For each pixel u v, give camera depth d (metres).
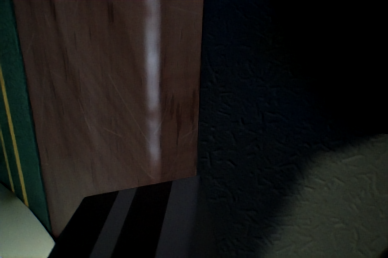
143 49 0.188
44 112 0.239
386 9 0.913
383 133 0.882
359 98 0.850
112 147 0.224
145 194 0.093
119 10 0.185
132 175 0.226
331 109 0.902
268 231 0.803
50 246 0.286
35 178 0.268
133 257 0.073
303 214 0.816
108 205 0.092
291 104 0.905
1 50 0.231
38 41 0.217
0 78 0.242
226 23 0.982
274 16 0.991
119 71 0.200
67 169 0.251
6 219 0.281
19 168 0.271
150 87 0.196
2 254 0.277
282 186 0.836
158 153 0.214
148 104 0.201
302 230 0.804
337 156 0.862
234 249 0.790
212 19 0.986
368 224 0.810
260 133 0.879
